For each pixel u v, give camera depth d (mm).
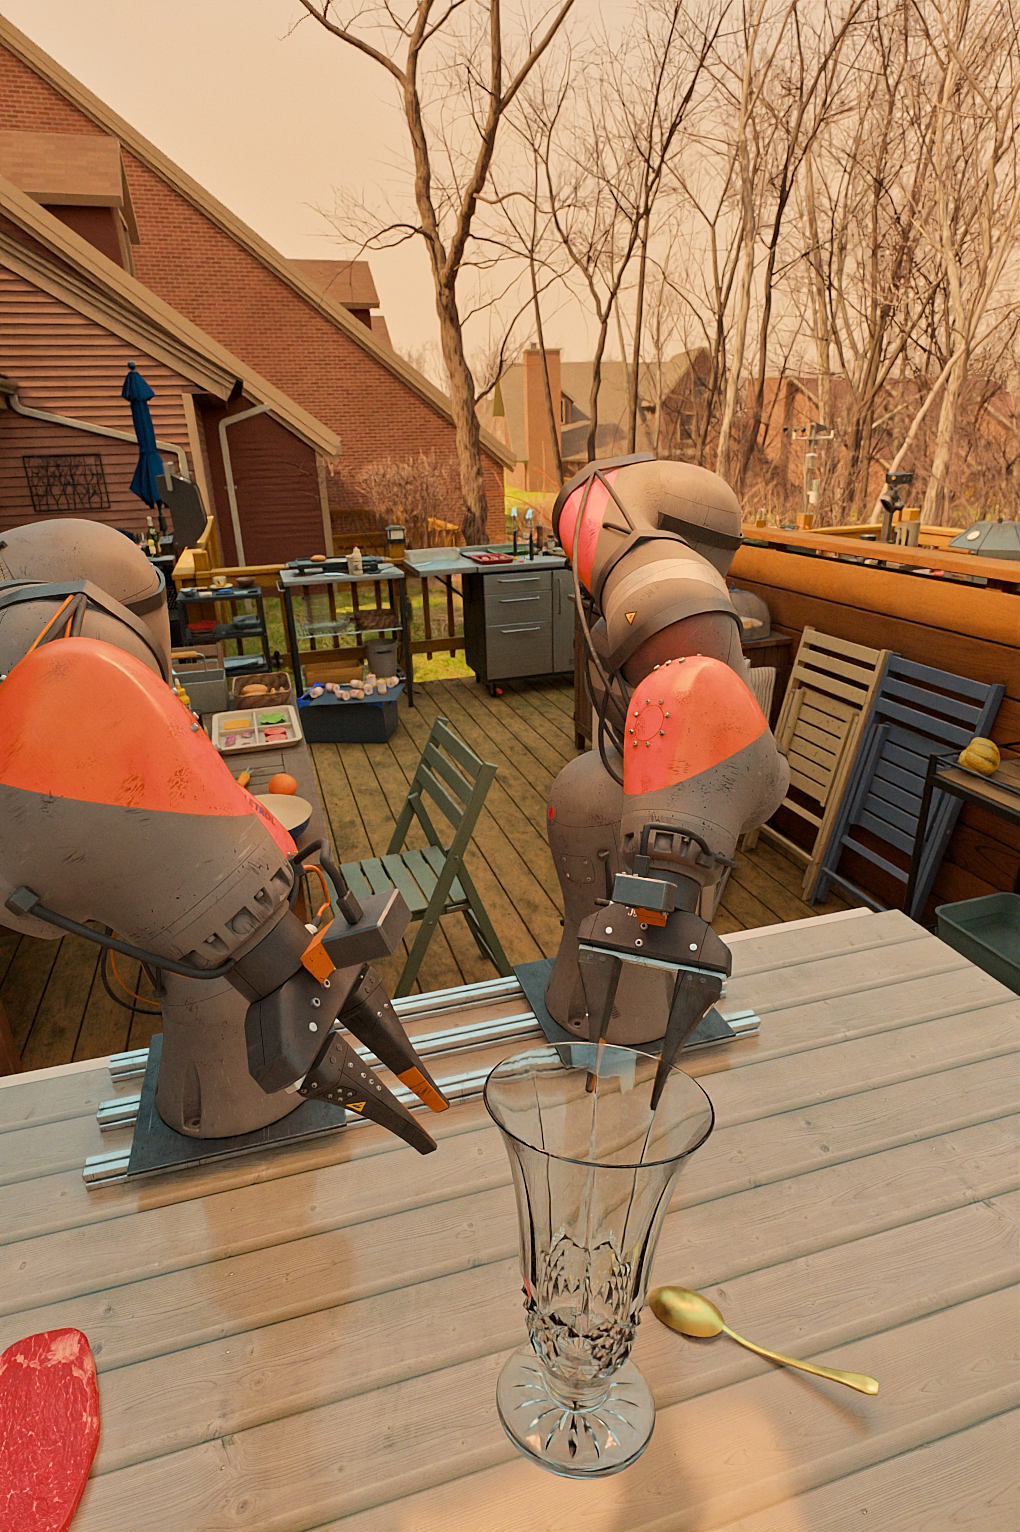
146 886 458
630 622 847
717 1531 732
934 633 2597
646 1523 739
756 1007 1401
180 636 6002
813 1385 842
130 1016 2553
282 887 508
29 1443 799
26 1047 2432
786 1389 839
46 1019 2551
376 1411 832
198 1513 756
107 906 463
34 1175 1118
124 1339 907
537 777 4272
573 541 930
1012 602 2313
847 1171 1085
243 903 480
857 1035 1328
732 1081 1242
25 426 9118
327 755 4673
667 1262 972
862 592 2880
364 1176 1100
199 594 5109
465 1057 1308
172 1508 760
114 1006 2601
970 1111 1173
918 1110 1178
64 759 432
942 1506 744
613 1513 747
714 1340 887
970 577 4866
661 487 966
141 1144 1116
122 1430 822
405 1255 991
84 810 435
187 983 1086
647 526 924
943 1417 811
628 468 986
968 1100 1193
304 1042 490
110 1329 918
